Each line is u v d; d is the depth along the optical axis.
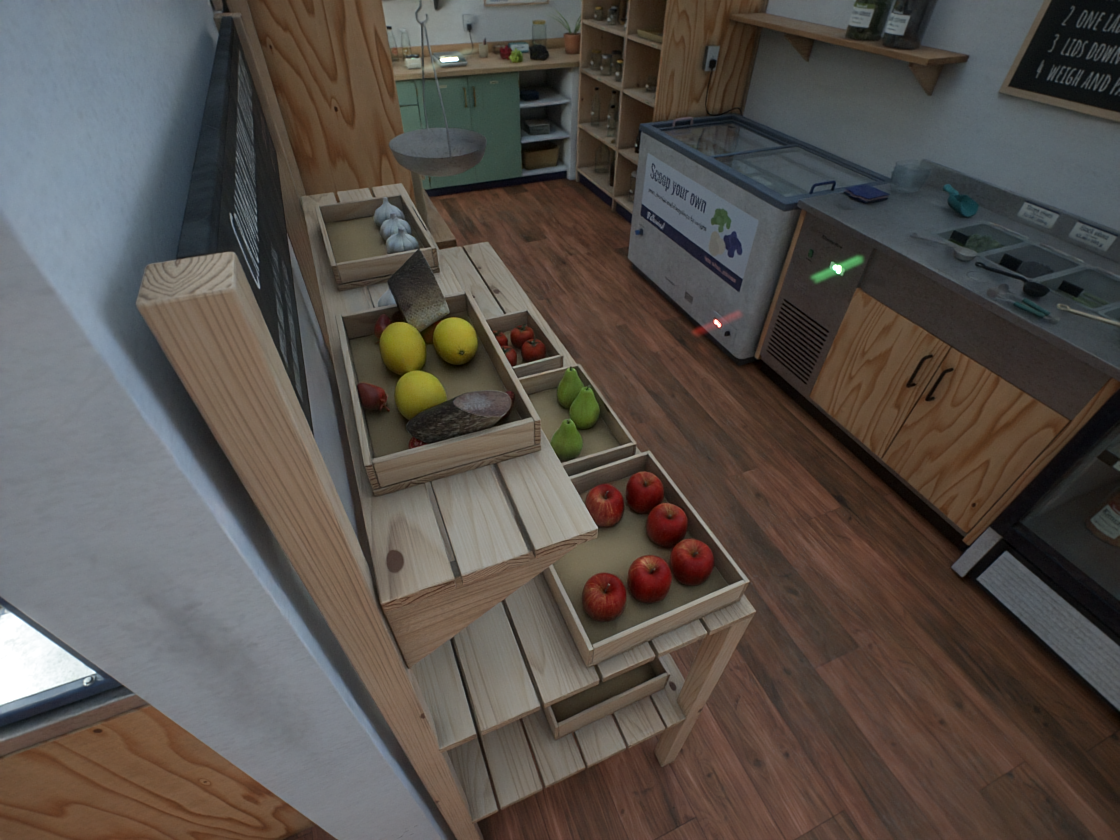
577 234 4.044
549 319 3.201
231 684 0.454
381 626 0.513
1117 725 1.624
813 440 2.489
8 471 0.268
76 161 0.280
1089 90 1.819
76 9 0.340
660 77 2.980
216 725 0.486
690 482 2.298
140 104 0.420
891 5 2.262
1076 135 1.895
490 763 1.185
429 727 0.713
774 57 2.982
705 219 2.759
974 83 2.138
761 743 1.579
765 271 2.478
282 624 0.429
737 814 1.454
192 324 0.271
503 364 0.668
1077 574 1.598
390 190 1.204
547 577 0.956
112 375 0.258
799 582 1.960
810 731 1.603
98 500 0.297
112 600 0.346
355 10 1.426
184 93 0.597
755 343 2.771
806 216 2.262
